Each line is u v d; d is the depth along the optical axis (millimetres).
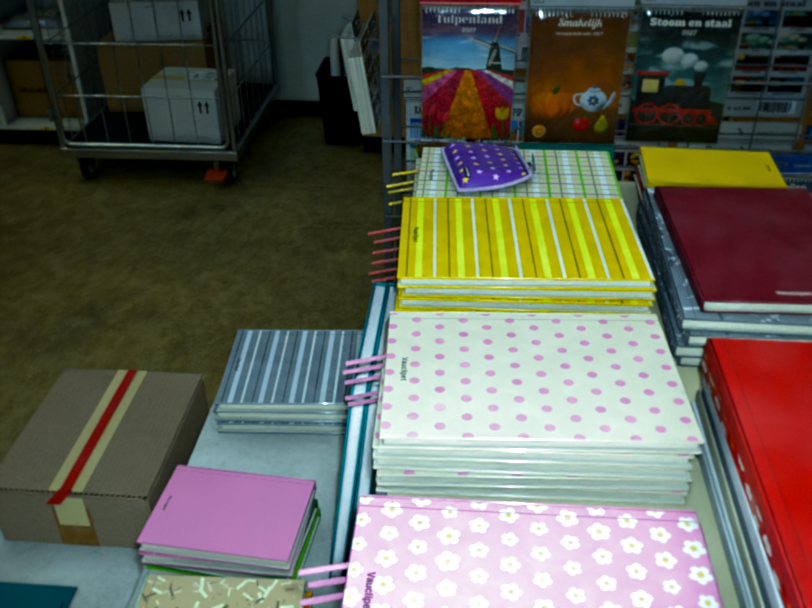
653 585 487
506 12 1764
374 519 531
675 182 894
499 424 570
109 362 2499
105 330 2636
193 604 764
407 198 828
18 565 1095
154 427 1167
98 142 3453
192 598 770
